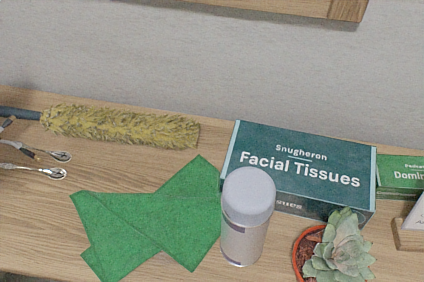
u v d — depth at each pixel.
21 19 0.693
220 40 0.642
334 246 0.525
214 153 0.729
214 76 0.711
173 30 0.644
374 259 0.512
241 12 0.591
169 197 0.660
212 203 0.648
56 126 0.724
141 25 0.649
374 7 0.544
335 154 0.644
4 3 0.671
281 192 0.610
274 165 0.632
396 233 0.627
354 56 0.616
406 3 0.531
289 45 0.623
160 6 0.611
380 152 0.731
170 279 0.601
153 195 0.666
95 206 0.665
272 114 0.765
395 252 0.625
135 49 0.696
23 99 0.803
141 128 0.717
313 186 0.611
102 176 0.702
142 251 0.619
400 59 0.605
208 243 0.630
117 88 0.793
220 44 0.649
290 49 0.629
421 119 0.699
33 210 0.665
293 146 0.652
